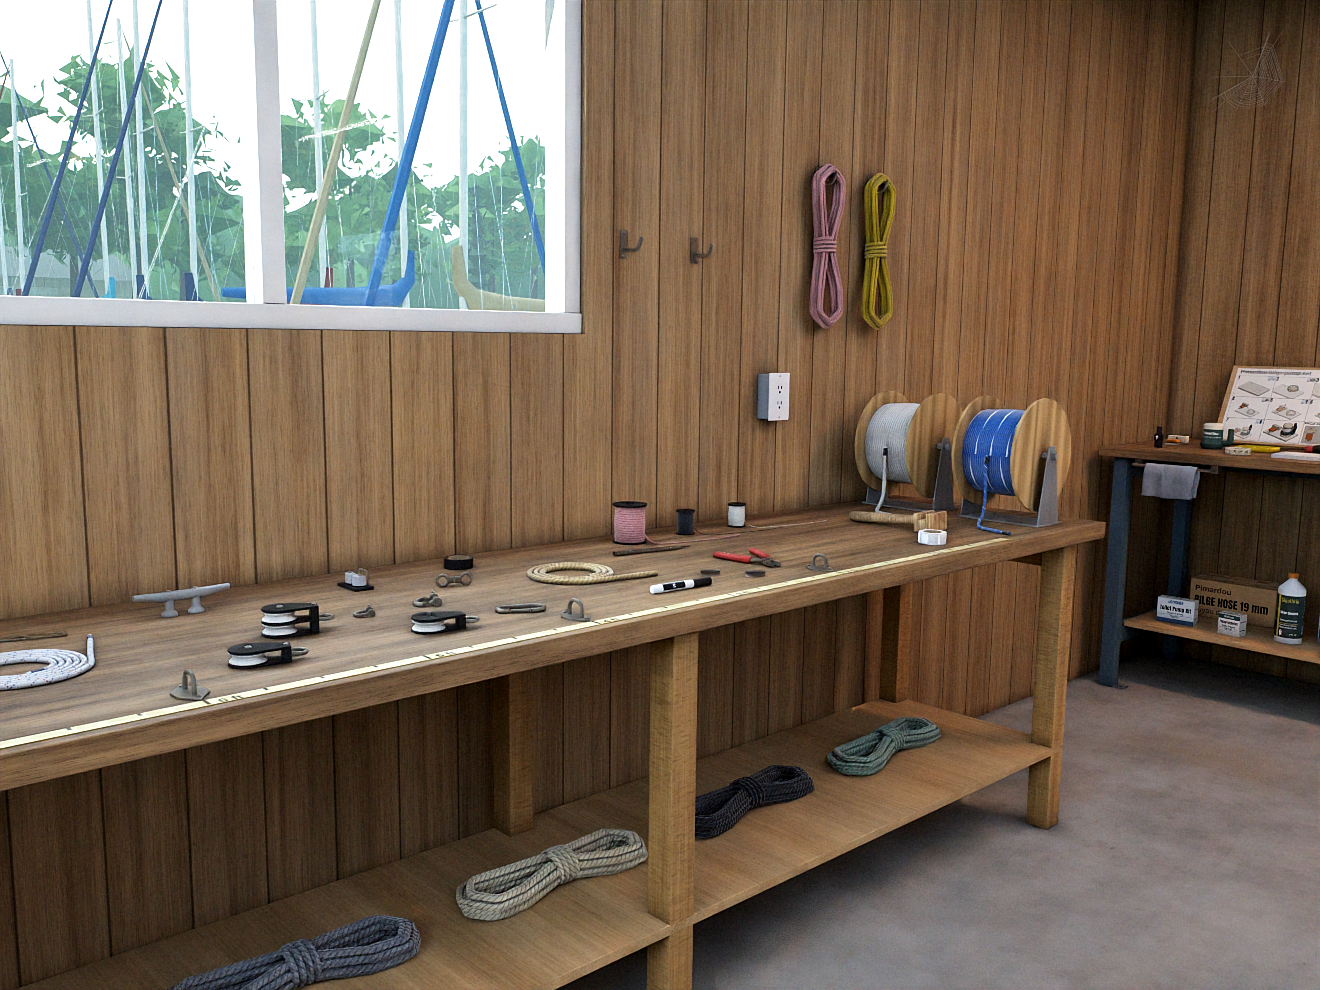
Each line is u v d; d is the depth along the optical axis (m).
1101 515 4.292
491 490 2.394
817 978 2.256
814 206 2.940
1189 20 4.329
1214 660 4.535
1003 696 3.945
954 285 3.465
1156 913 2.531
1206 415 4.475
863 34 3.045
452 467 2.322
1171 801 3.153
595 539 2.539
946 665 3.674
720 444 2.848
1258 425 4.198
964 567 2.452
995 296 3.627
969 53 3.383
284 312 2.056
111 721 1.311
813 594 2.110
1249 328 4.332
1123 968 2.306
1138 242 4.249
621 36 2.493
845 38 2.997
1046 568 2.892
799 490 3.076
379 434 2.202
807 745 2.923
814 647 3.197
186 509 1.966
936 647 3.622
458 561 2.187
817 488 3.127
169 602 1.799
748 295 2.856
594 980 2.238
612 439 2.605
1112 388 4.238
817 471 3.119
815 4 2.904
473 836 2.366
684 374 2.736
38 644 1.632
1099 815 3.053
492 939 1.963
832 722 3.101
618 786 2.640
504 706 2.339
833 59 2.974
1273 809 3.107
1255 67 4.238
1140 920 2.499
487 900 2.019
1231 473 4.426
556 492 2.512
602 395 2.570
